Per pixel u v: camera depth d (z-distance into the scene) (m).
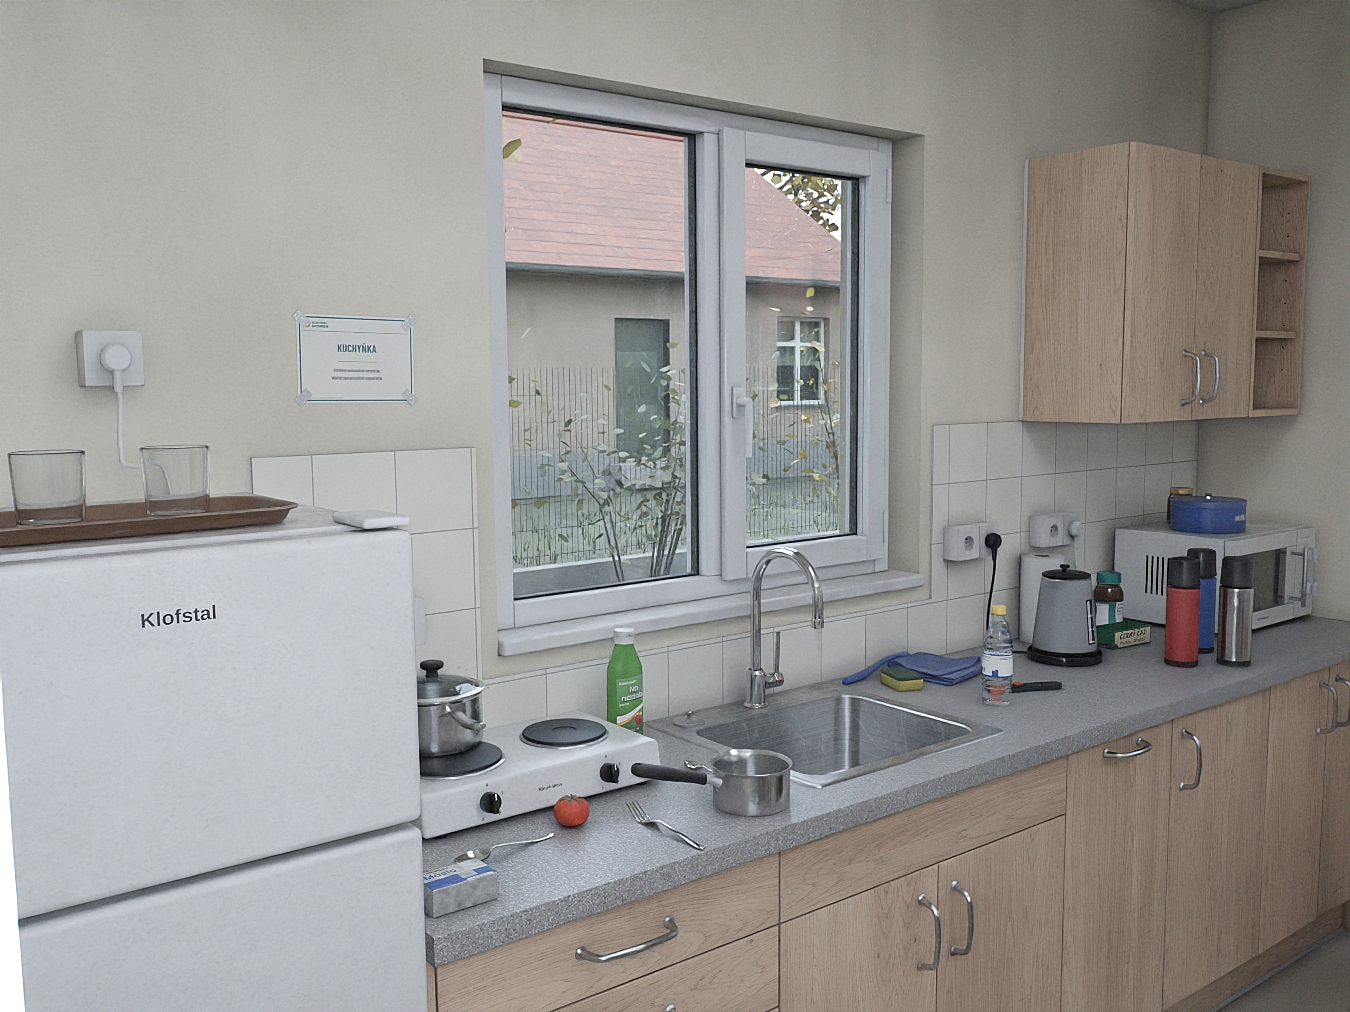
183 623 1.283
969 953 2.308
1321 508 3.487
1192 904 2.823
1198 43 3.599
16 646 1.186
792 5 2.605
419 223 2.116
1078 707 2.583
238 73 1.907
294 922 1.386
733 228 2.623
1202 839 2.827
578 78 2.320
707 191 2.598
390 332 2.098
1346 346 3.400
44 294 1.764
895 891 2.159
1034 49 3.125
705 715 2.540
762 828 1.909
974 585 3.139
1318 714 3.151
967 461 3.081
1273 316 3.527
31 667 1.196
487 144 2.267
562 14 2.258
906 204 2.956
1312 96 3.422
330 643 1.386
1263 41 3.519
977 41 2.986
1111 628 3.211
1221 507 3.303
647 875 1.752
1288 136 3.483
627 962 1.794
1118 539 3.456
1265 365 3.556
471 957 1.627
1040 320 3.132
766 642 2.699
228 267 1.922
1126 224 2.921
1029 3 3.098
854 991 2.113
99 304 1.811
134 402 1.852
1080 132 3.276
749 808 1.957
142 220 1.838
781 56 2.598
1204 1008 3.034
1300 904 3.176
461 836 1.887
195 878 1.333
